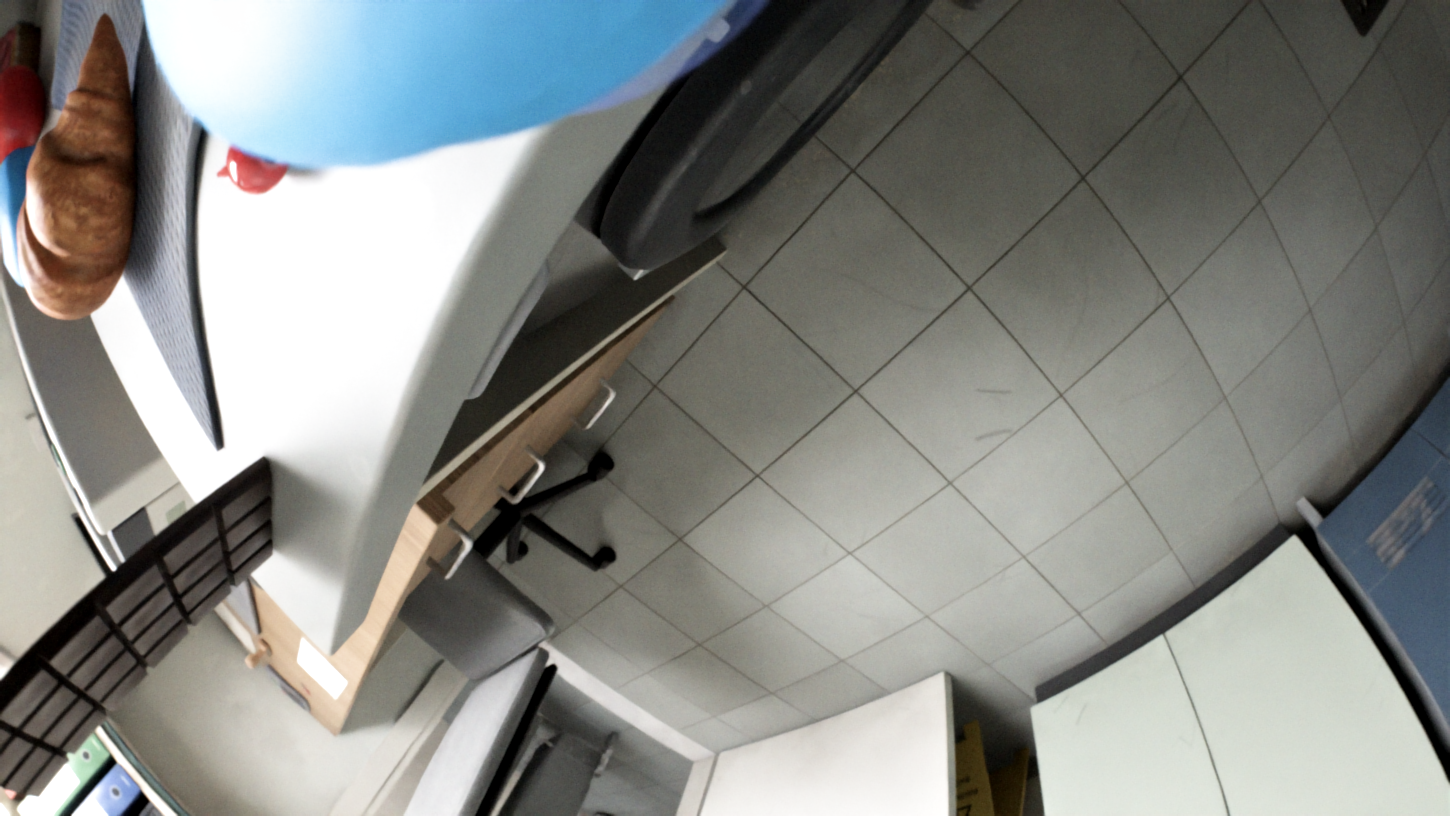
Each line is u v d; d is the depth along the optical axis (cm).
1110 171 76.3
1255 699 64.7
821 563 123.9
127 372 16.7
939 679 128.8
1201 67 62.9
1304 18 49.2
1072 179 78.9
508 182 7.8
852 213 91.2
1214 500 93.5
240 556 13.6
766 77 27.3
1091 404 93.7
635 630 151.3
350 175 8.4
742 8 26.2
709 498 123.3
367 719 108.6
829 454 111.5
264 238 9.7
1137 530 101.4
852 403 105.7
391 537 16.8
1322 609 62.2
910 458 107.6
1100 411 93.7
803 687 146.0
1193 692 80.0
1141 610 109.6
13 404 26.0
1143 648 101.2
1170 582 104.4
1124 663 103.1
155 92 8.7
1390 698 35.1
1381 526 57.1
